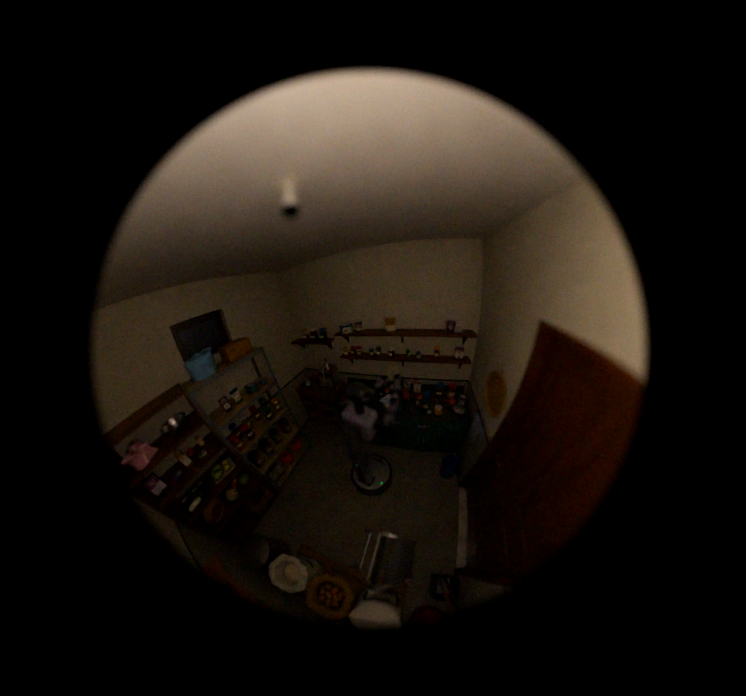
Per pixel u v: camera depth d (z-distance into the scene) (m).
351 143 0.222
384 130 0.180
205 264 0.721
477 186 0.379
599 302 0.192
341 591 0.371
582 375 0.319
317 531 1.053
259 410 1.752
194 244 0.433
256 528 0.944
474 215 0.666
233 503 0.894
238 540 0.699
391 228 1.005
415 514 1.184
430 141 0.205
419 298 1.624
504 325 0.949
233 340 1.436
